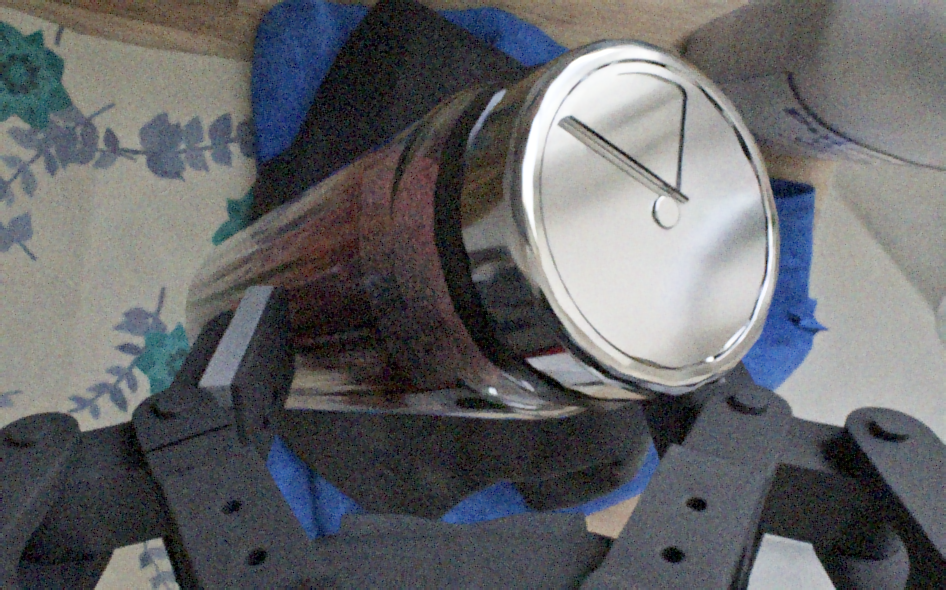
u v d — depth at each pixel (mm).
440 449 376
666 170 114
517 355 111
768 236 123
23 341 392
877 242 651
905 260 655
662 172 114
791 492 115
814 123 251
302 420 375
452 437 369
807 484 113
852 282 658
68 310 387
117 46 365
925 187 643
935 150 225
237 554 85
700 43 340
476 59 327
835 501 113
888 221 648
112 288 387
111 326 390
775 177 380
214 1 362
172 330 391
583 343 101
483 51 327
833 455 115
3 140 373
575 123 104
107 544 117
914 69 200
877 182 642
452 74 327
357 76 334
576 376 107
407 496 381
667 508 91
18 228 382
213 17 364
